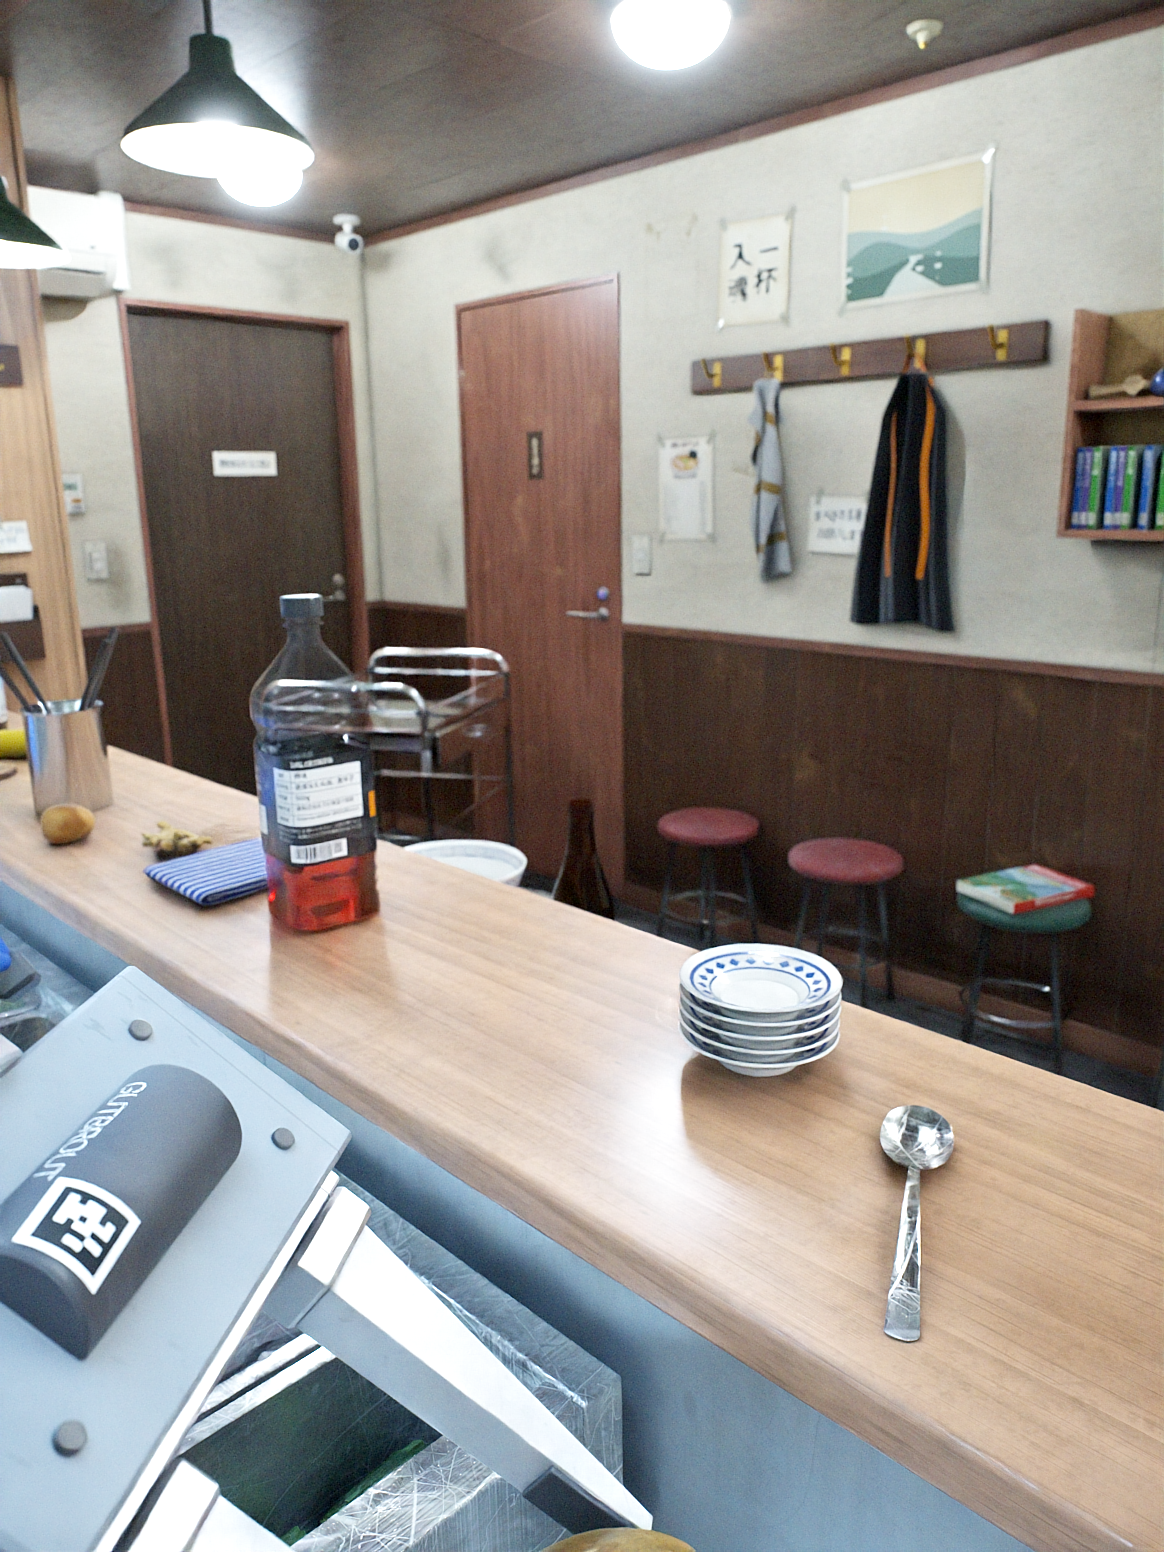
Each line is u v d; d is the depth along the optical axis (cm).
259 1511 57.5
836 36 243.5
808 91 277.3
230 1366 68.0
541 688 403.4
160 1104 26.3
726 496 330.8
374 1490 51.7
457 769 447.2
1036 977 289.0
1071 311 253.9
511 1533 52.5
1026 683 277.0
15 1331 21.9
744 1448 53.6
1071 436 243.9
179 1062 29.5
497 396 392.2
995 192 261.0
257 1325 69.0
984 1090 66.9
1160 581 251.0
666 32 220.6
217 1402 56.9
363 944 90.2
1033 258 257.7
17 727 178.9
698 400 331.7
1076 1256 52.3
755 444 311.0
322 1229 29.5
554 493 381.0
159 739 404.9
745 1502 54.2
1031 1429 42.7
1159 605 252.3
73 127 294.3
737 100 283.0
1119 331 246.9
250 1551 22.7
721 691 345.3
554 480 379.9
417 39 241.5
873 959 323.6
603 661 378.9
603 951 88.0
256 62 252.6
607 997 80.0
